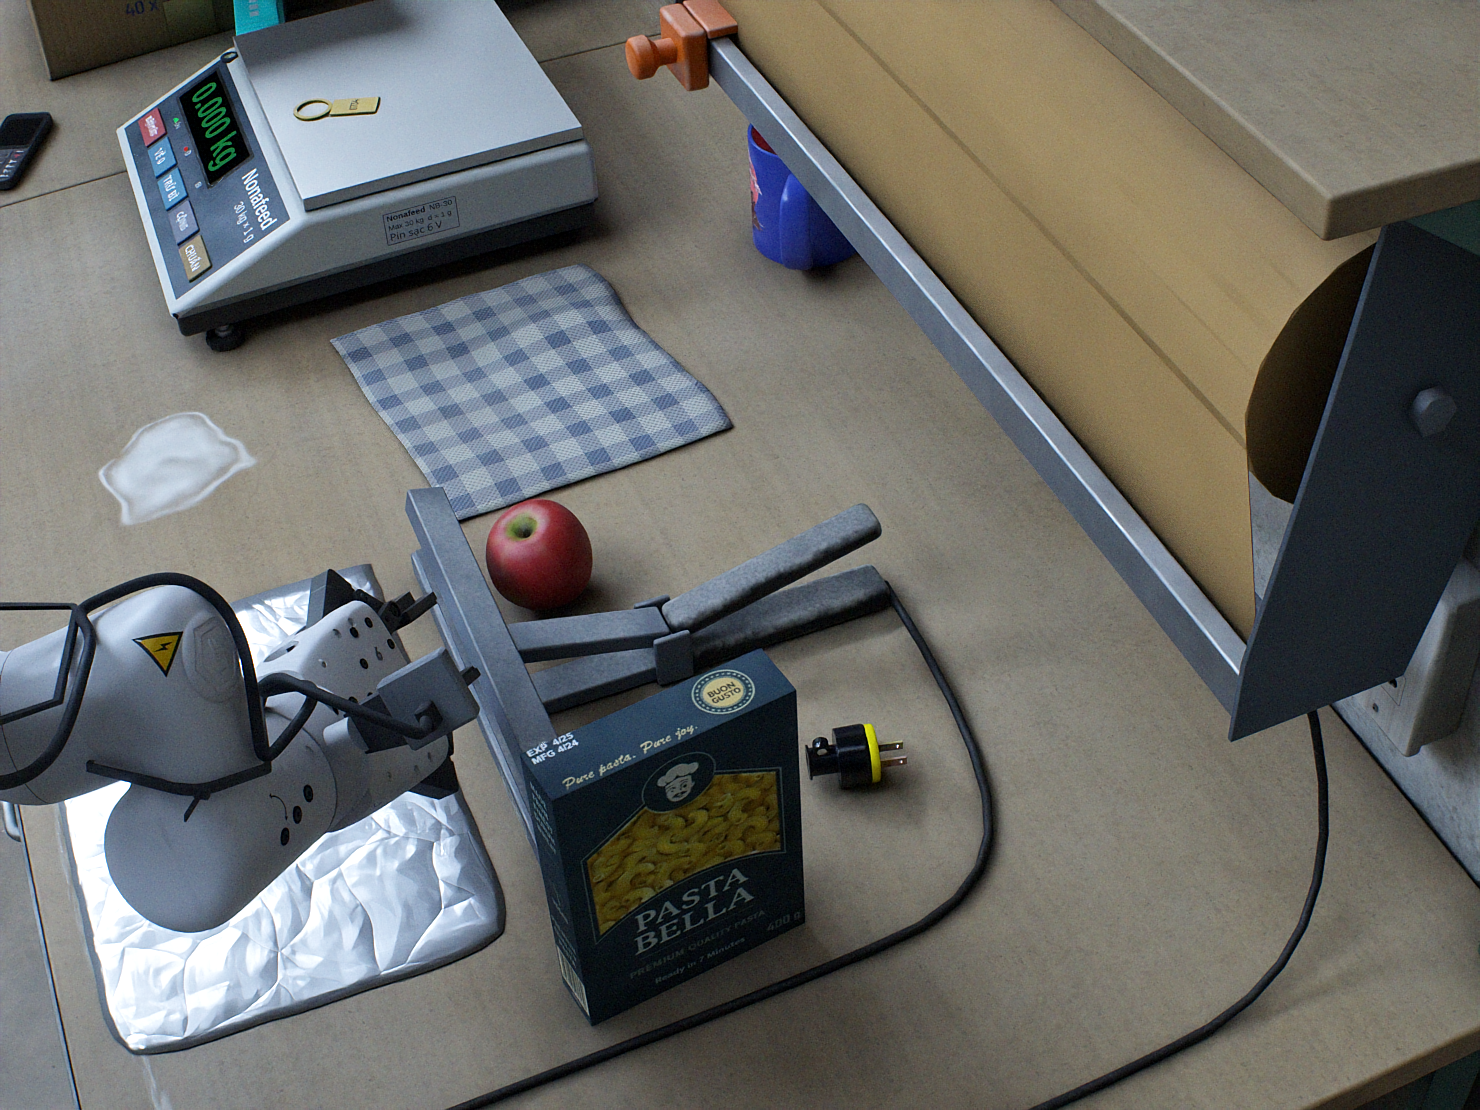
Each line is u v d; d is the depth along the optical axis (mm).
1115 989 1086
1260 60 692
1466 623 1041
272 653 1039
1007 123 968
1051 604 1308
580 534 1299
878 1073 1055
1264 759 1201
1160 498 977
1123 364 944
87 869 1176
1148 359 909
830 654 1285
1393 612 915
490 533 1307
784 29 1254
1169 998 1079
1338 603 893
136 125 1725
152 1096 1060
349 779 978
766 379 1495
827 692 1261
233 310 1543
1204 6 723
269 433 1479
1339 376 797
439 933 1134
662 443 1442
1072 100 928
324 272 1550
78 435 1490
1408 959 1086
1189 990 1082
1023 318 1059
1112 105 910
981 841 1163
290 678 918
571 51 1882
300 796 932
